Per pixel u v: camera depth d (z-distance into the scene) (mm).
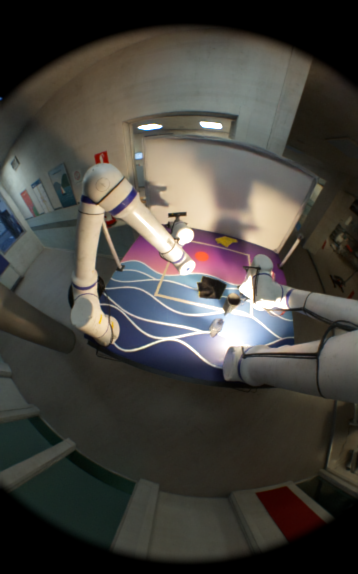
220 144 551
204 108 339
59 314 1618
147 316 818
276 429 935
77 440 679
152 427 1020
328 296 244
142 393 1250
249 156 573
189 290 930
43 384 966
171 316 829
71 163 711
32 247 2117
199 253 1121
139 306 849
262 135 417
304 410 1009
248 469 632
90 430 828
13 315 505
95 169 184
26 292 1736
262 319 844
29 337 691
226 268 1054
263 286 480
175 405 1206
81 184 998
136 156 3321
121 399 1168
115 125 447
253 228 1135
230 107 297
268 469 572
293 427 895
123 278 954
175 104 327
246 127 401
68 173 820
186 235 715
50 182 868
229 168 712
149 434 960
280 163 522
